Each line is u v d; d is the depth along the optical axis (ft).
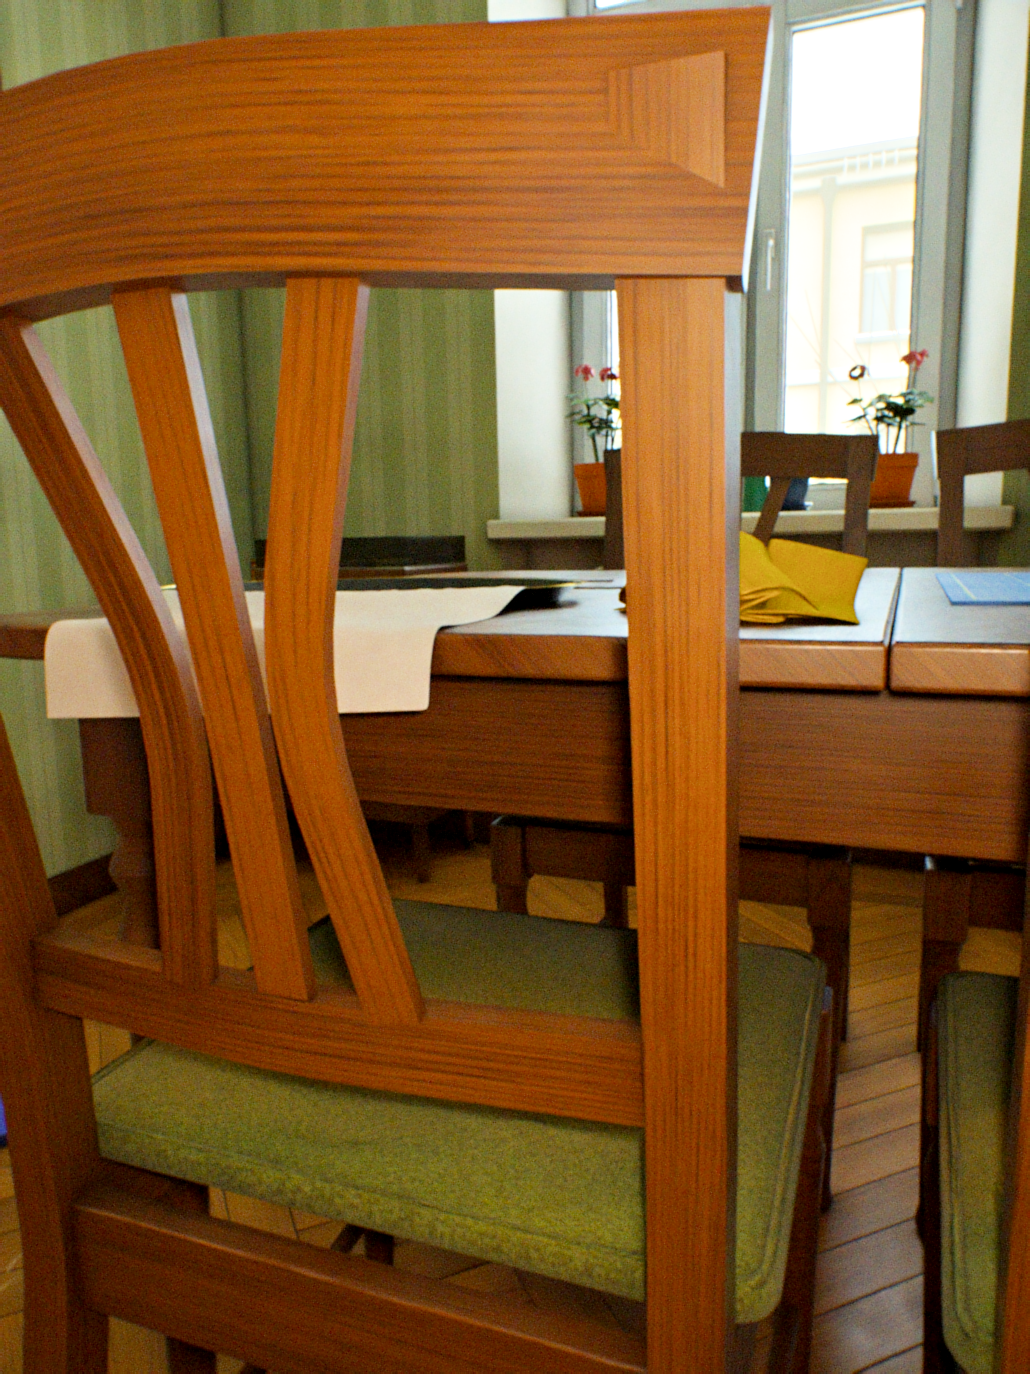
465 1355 1.498
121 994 1.579
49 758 6.905
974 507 6.601
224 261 1.021
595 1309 3.340
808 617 1.883
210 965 1.477
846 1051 4.963
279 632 1.215
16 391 1.222
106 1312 1.779
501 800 2.044
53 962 1.645
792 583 1.813
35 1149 1.740
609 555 5.138
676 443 0.973
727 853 1.119
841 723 1.761
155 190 1.034
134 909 2.433
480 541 8.123
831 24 7.760
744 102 0.868
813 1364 3.102
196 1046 1.518
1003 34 6.674
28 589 6.683
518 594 2.265
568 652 1.645
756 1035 2.078
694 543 1.000
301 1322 1.610
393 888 7.426
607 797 1.953
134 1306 1.750
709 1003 1.178
